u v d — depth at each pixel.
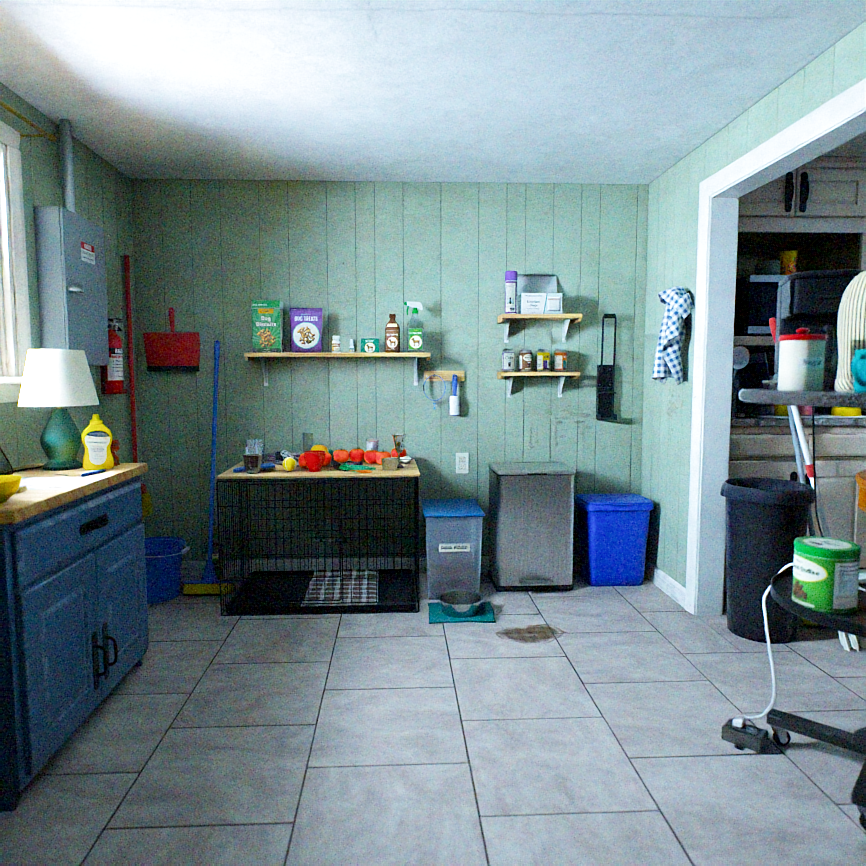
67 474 2.143
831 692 2.293
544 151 3.032
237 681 2.386
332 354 3.372
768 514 2.644
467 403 3.617
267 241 3.491
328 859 1.507
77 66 2.187
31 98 2.439
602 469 3.686
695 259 3.013
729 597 2.826
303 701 2.239
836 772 1.831
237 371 3.544
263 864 1.492
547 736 2.018
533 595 3.310
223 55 2.115
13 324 2.371
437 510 3.254
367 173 3.358
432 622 2.933
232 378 3.546
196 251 3.479
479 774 1.827
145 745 1.974
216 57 2.128
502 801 1.711
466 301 3.567
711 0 1.809
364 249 3.518
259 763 1.881
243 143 2.919
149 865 1.490
